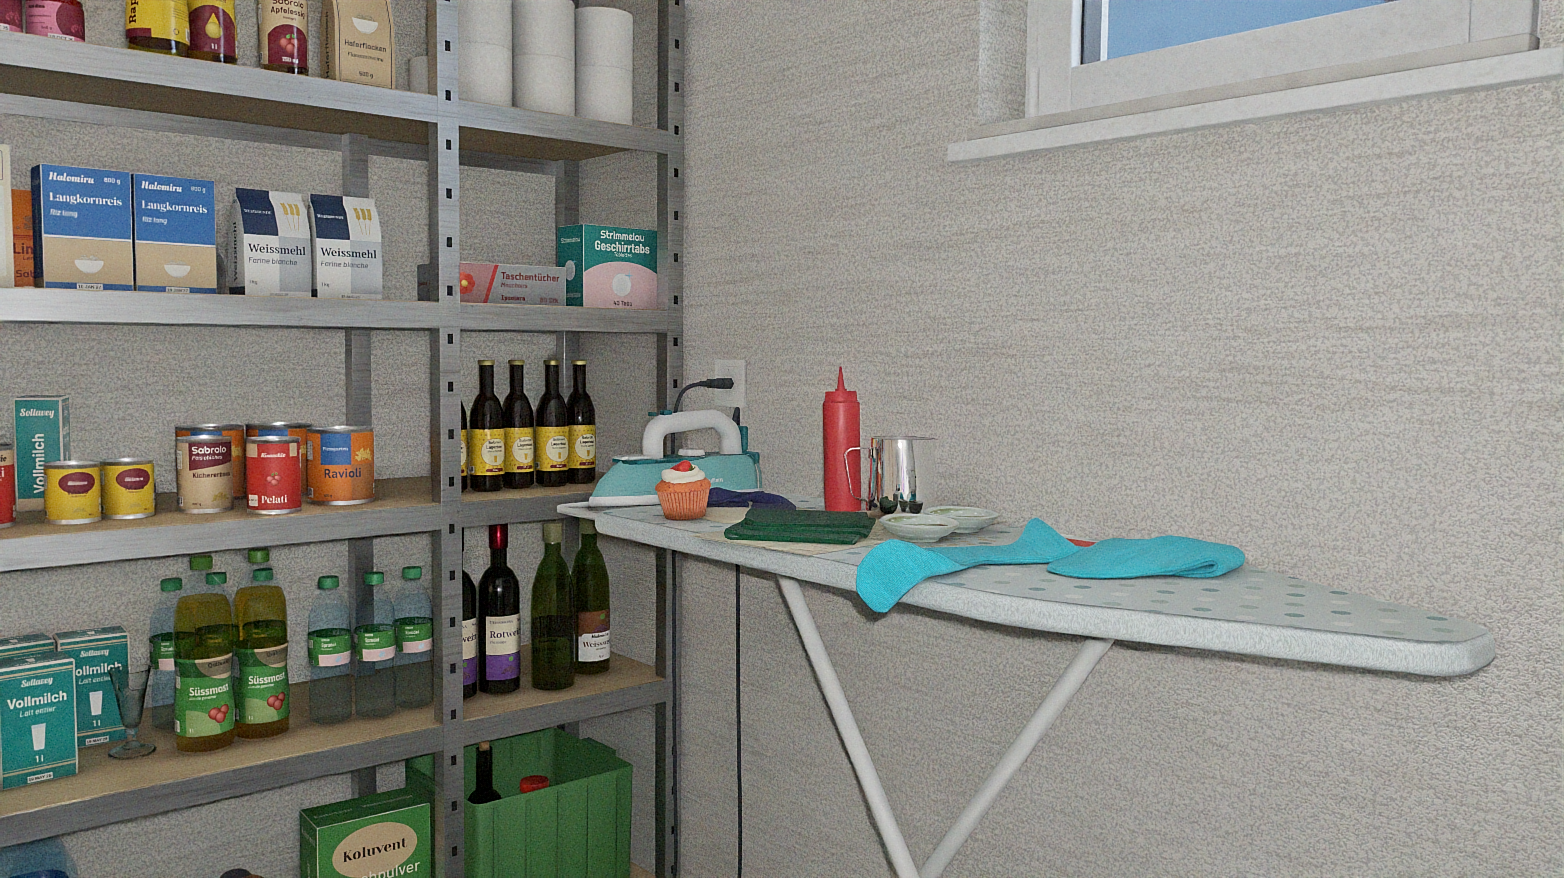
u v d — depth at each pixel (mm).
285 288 1853
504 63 1990
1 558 1549
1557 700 1174
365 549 2231
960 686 1758
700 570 2232
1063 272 1594
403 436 2314
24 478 1785
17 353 1898
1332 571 1337
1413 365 1264
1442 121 1234
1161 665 1505
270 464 1784
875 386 1868
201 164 2054
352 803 2082
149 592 2041
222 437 1854
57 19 1635
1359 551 1314
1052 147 1567
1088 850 1599
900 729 1854
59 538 1590
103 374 1977
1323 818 1355
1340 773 1339
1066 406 1599
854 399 1718
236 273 1830
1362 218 1298
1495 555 1211
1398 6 1339
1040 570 1289
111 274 1691
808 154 1965
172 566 2062
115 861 2032
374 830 2032
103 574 1995
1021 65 1748
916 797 1834
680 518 1627
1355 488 1315
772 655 2082
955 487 1751
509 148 2319
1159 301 1488
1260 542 1400
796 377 2008
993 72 1709
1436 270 1244
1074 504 1595
